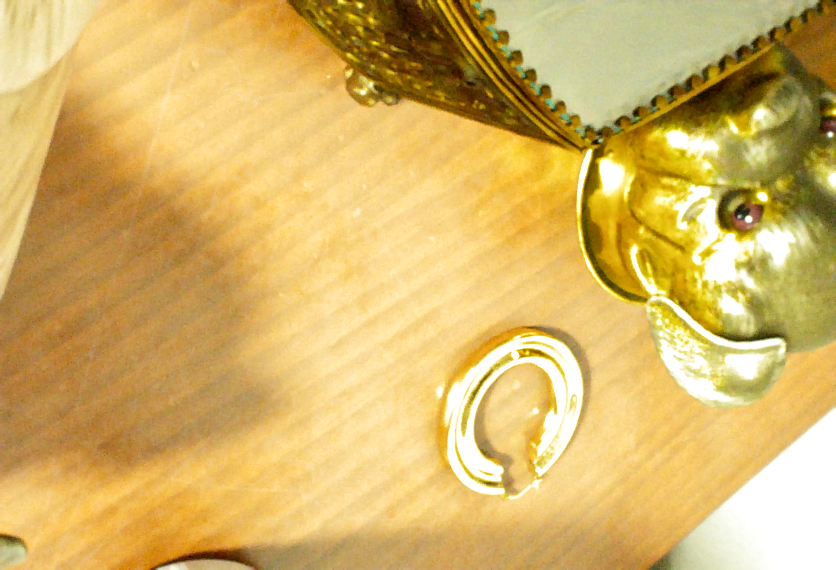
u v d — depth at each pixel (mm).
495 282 339
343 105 295
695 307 320
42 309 267
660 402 394
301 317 306
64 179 261
